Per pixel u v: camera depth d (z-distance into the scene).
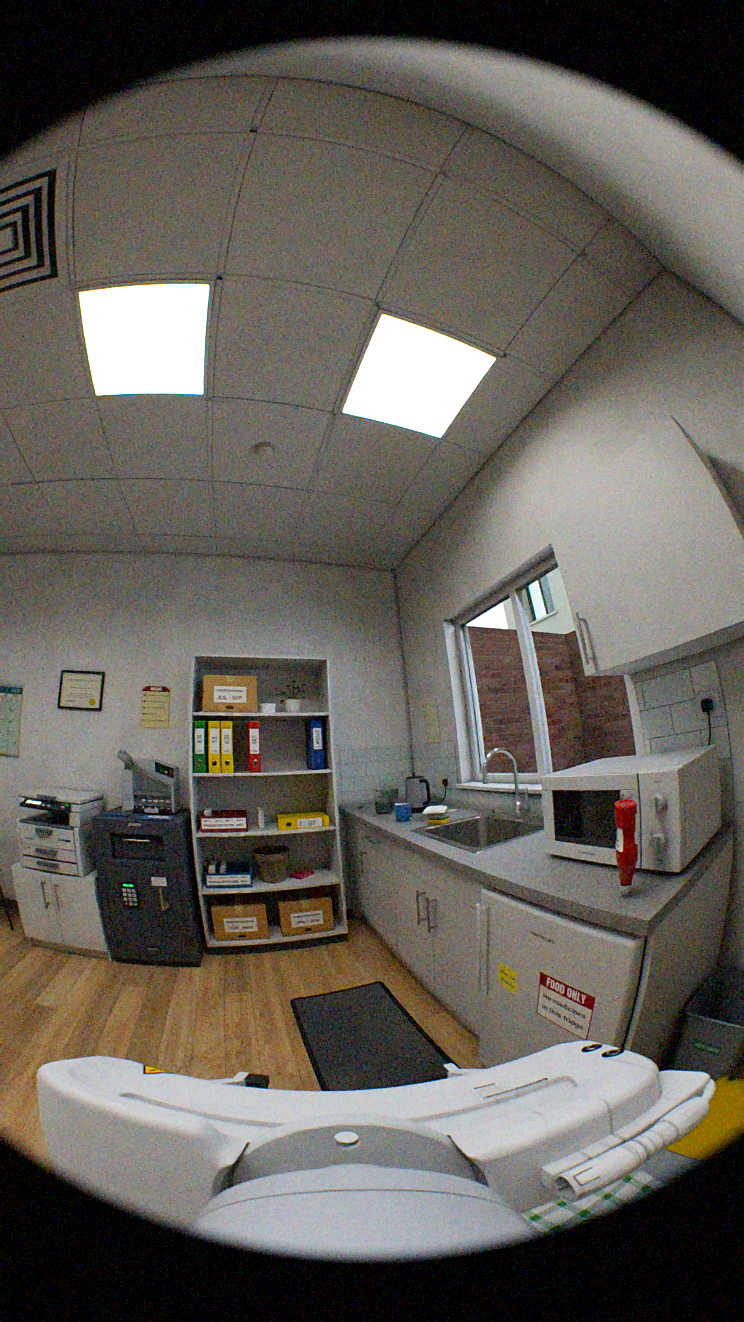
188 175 0.307
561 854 0.845
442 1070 0.085
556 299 0.853
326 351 1.171
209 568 2.595
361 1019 1.021
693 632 0.639
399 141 0.289
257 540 2.536
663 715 0.926
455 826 1.585
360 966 1.499
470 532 2.065
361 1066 0.713
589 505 0.939
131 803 1.725
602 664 0.915
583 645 0.943
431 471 1.970
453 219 0.589
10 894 1.287
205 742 1.951
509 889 0.775
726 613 0.551
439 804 2.162
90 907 1.240
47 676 1.914
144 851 1.508
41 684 1.880
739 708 0.666
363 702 2.711
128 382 1.083
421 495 2.191
